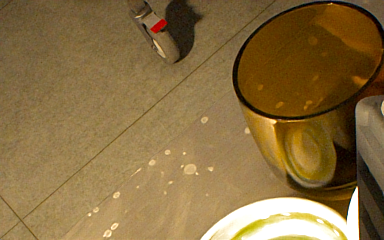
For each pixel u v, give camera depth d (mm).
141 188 552
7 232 1782
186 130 563
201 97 1768
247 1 1861
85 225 554
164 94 1813
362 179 80
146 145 1758
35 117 1930
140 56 1902
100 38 1984
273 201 479
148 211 540
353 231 373
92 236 547
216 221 516
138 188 553
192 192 535
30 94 1977
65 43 2023
